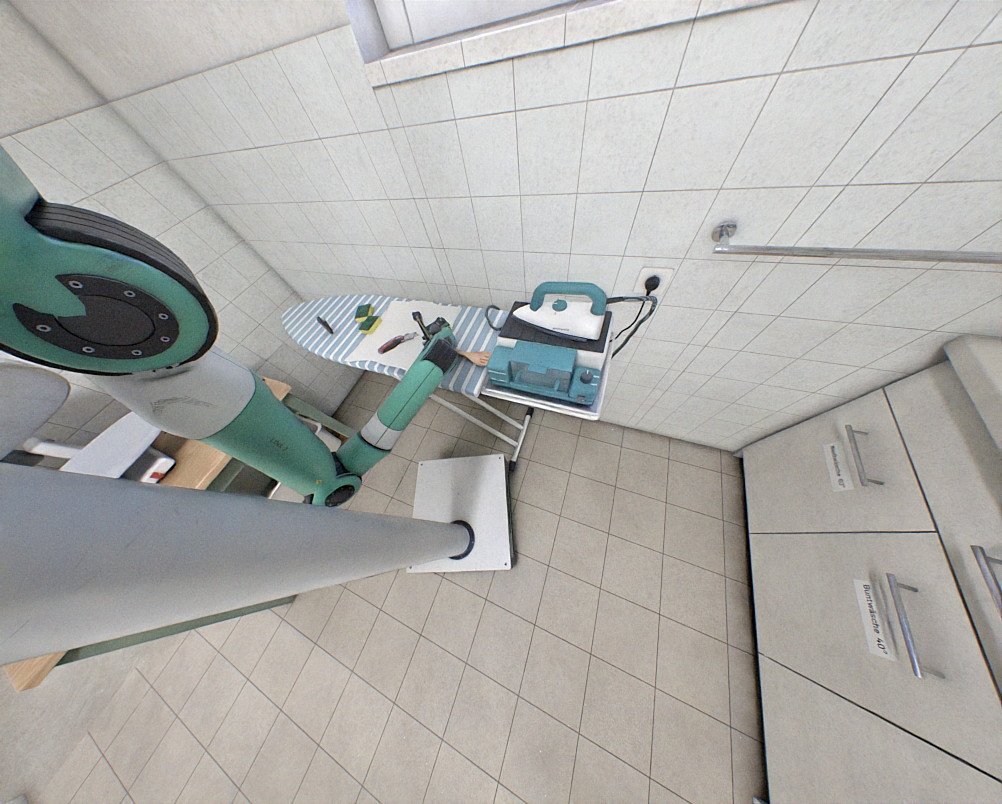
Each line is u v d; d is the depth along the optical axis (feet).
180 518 0.689
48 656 2.131
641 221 2.000
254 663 4.007
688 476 4.324
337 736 3.440
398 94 1.849
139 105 2.644
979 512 1.708
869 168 1.421
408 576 4.263
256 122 2.377
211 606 0.772
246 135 2.520
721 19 1.205
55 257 0.540
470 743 3.211
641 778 2.867
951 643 1.685
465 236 2.639
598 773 2.933
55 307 0.562
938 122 1.238
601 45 1.379
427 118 1.911
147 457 2.875
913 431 2.135
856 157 1.405
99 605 0.551
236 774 3.417
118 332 0.643
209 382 0.857
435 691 3.504
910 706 1.785
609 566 3.883
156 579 0.626
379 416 1.755
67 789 3.622
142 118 2.765
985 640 1.567
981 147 1.255
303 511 1.099
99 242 0.586
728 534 3.840
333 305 3.651
